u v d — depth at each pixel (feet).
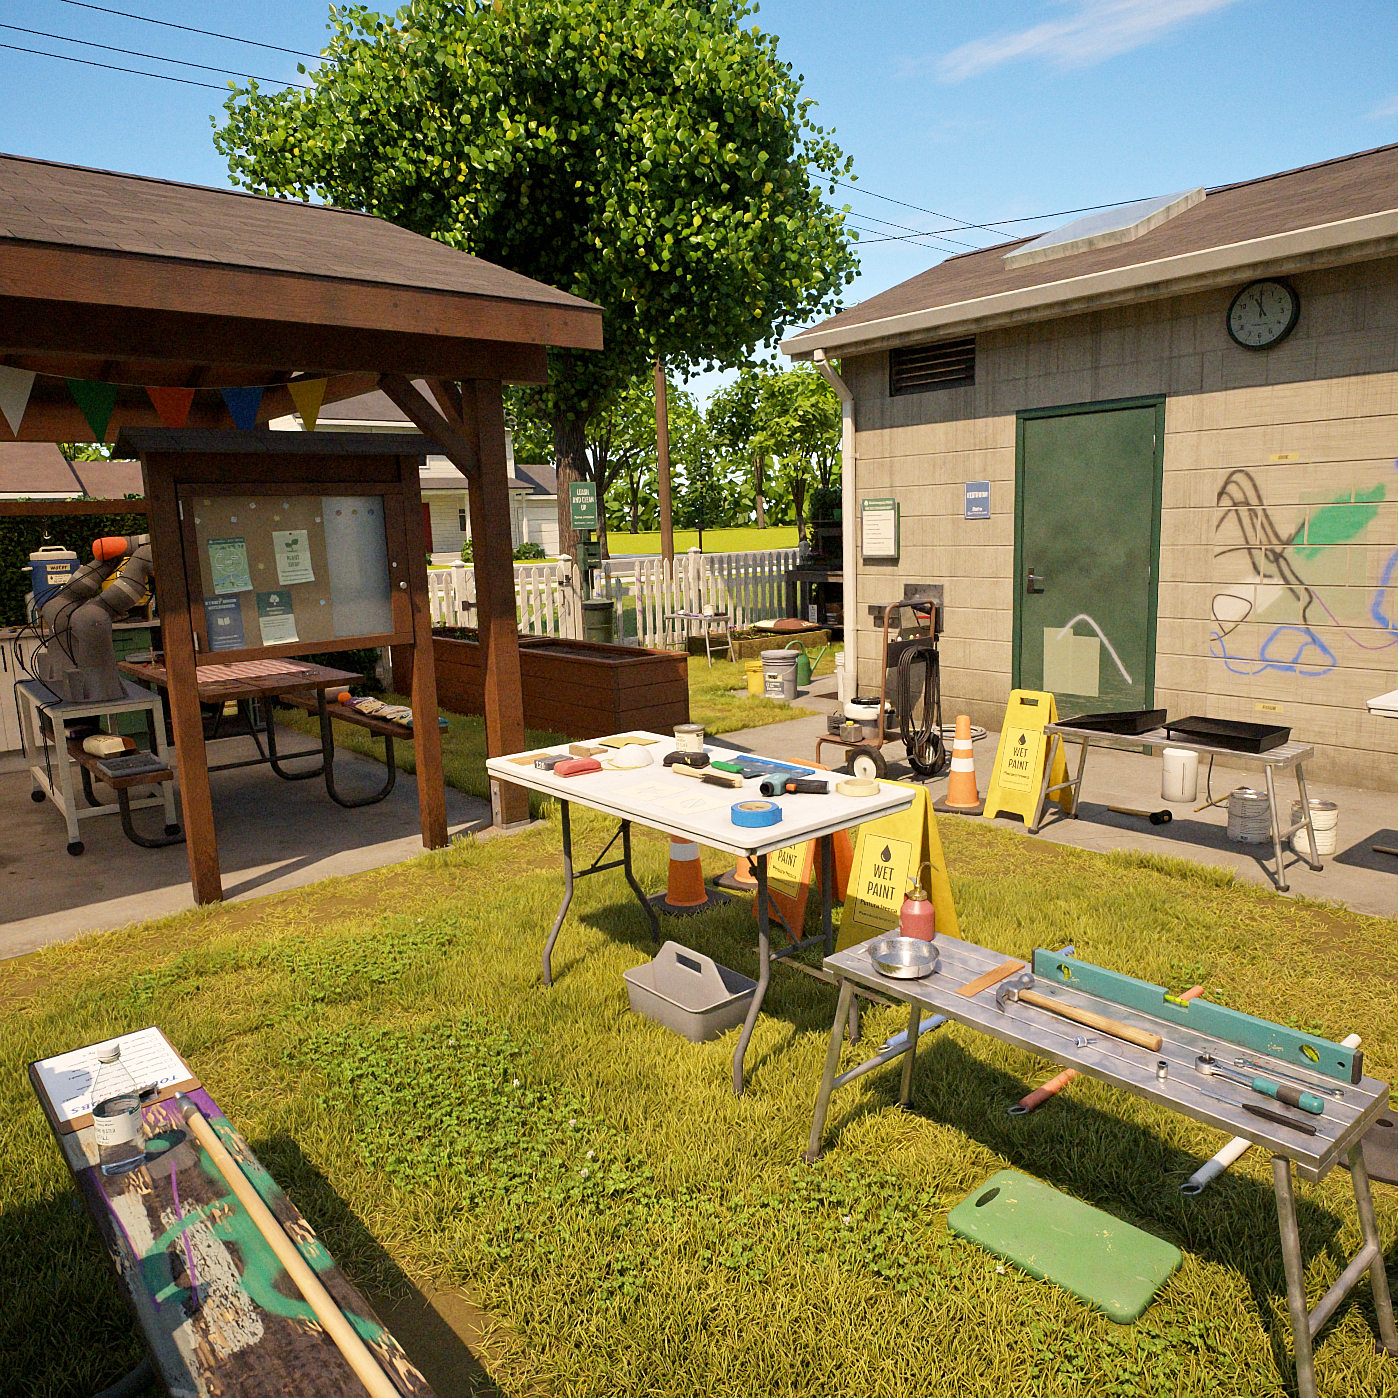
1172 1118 8.072
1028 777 16.017
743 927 12.096
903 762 20.331
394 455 14.825
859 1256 6.693
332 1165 7.861
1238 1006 9.974
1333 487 17.154
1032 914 12.175
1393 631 16.779
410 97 30.976
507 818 16.727
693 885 13.065
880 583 24.676
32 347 12.011
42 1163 8.075
